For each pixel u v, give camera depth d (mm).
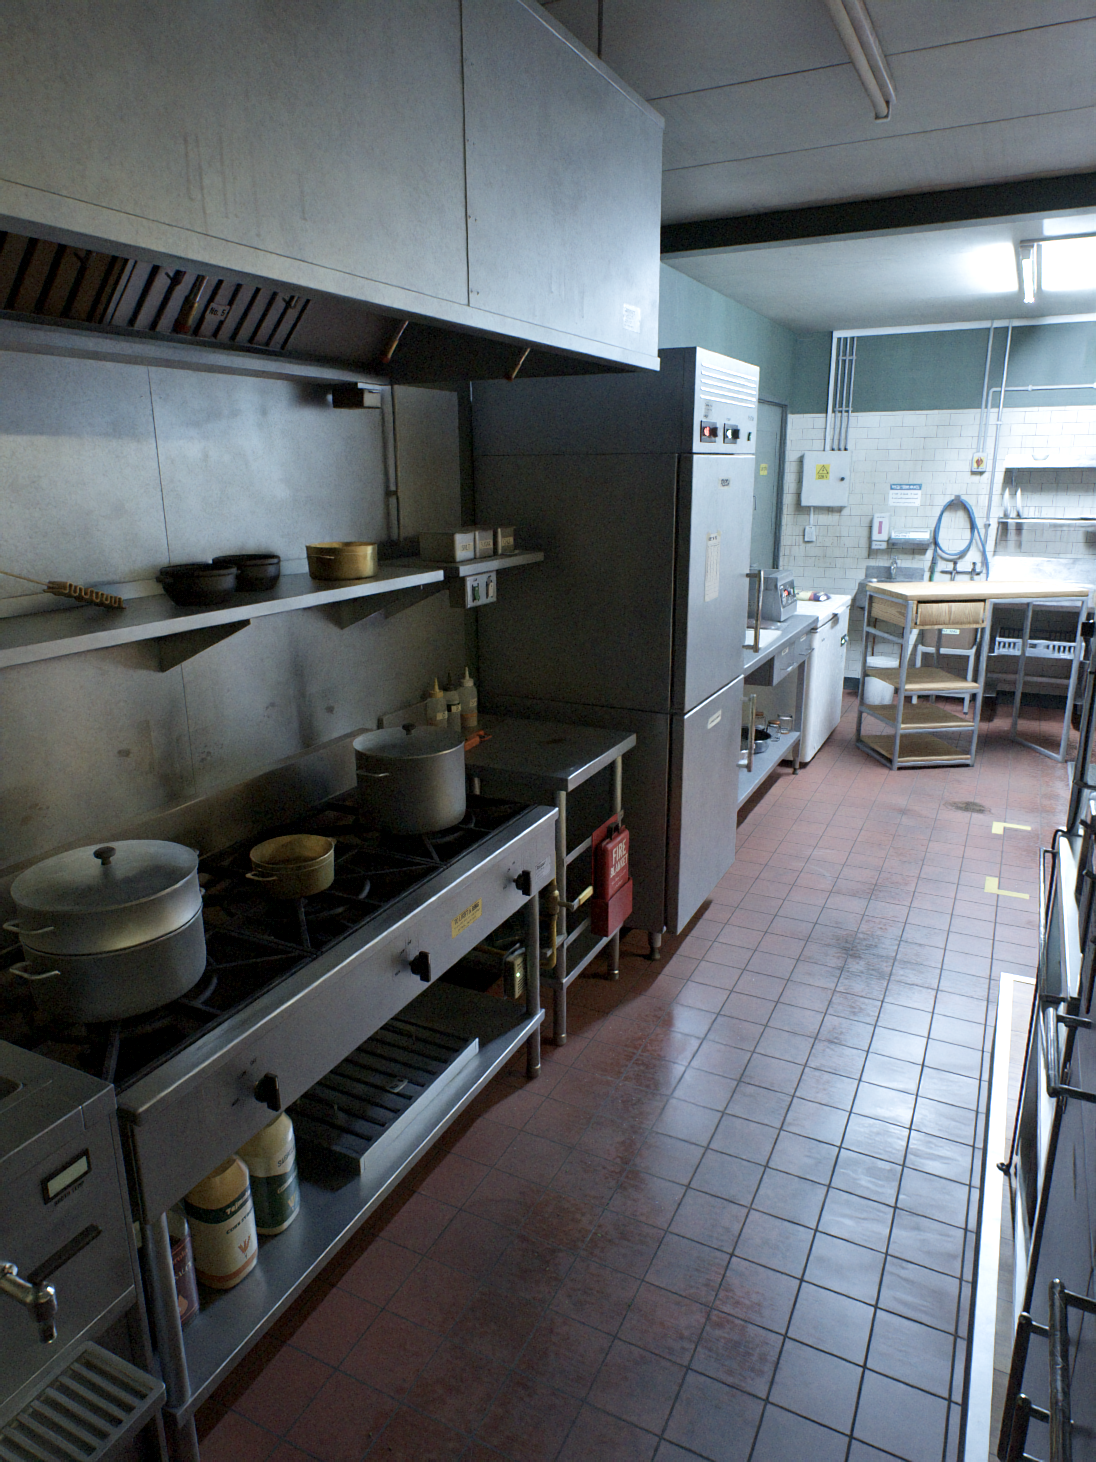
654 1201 2213
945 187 3191
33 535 1754
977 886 3841
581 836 3246
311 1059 1678
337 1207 1937
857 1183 2263
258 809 2312
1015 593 5093
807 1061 2726
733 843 3716
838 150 2805
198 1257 1736
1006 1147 2005
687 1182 2270
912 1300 1946
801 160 2895
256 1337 1669
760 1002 3027
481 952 2758
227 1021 1532
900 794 4914
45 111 806
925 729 5248
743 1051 2775
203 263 969
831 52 2135
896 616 5228
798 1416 1711
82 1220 1276
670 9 1927
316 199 1107
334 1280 2005
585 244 1738
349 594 2128
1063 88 2352
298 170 1076
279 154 1048
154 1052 1622
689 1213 2176
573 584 3028
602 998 3056
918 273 4640
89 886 1511
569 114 1628
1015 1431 833
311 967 1695
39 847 1840
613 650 3021
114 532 1909
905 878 3921
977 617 5101
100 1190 1297
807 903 3705
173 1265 1613
